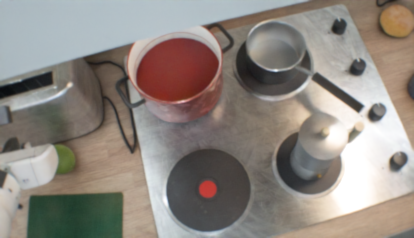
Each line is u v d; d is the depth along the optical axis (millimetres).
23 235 851
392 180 848
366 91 933
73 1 194
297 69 921
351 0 1044
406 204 831
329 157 706
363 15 1024
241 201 843
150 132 923
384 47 983
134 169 898
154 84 899
